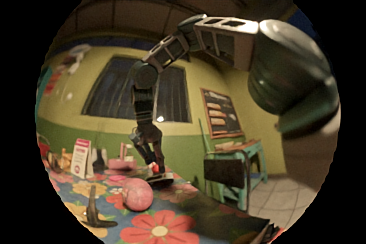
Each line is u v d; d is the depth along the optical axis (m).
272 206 0.303
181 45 0.203
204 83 1.634
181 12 1.534
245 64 0.114
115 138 0.638
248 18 0.914
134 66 0.195
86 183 0.107
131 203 0.085
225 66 2.159
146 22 1.631
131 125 0.764
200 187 0.765
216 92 1.622
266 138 1.114
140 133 0.205
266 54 0.052
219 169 0.454
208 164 0.550
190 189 0.207
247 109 1.545
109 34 1.176
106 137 0.597
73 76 0.527
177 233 0.051
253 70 0.091
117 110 0.798
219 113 1.343
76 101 0.510
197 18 0.143
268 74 0.063
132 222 0.057
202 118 1.212
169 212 0.104
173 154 0.828
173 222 0.076
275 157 0.889
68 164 0.118
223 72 2.238
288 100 0.057
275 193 0.458
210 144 1.078
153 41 1.756
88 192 0.076
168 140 0.873
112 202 0.091
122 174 0.312
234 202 0.674
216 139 1.158
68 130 0.369
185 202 0.140
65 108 0.394
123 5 0.880
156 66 0.206
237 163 0.355
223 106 1.537
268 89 0.075
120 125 0.710
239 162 0.346
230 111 1.580
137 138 0.172
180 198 0.159
